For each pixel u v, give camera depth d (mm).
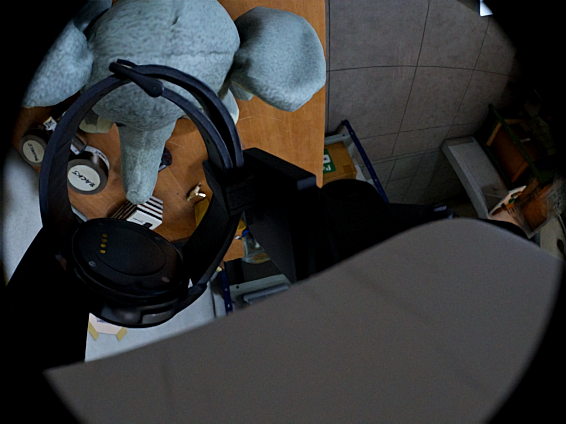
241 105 335
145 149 158
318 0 219
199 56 102
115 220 80
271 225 72
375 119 1624
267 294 1281
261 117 362
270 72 124
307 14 235
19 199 240
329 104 1448
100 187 341
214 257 76
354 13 940
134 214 400
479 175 1767
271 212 69
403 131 1780
